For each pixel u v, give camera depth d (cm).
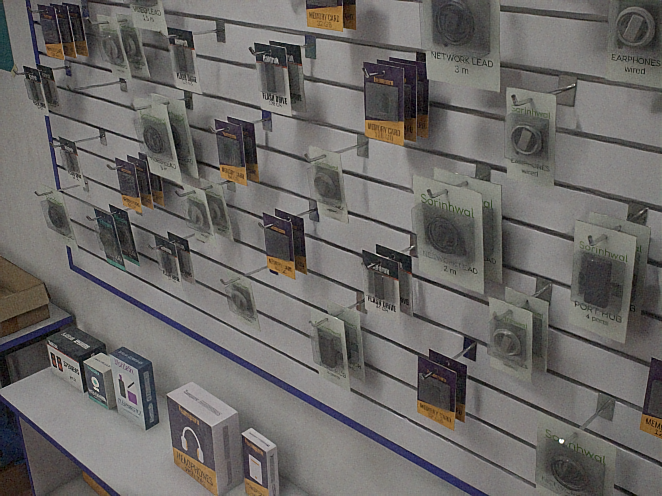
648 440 114.1
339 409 162.3
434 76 111.2
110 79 182.5
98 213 186.8
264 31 142.3
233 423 178.9
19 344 234.2
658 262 105.8
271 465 174.0
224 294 179.4
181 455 189.5
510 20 108.2
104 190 200.9
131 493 184.4
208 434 176.3
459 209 113.0
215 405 181.1
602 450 108.7
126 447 199.5
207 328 187.7
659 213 102.3
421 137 125.2
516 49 109.0
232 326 181.3
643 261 100.7
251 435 176.6
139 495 183.8
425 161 126.2
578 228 100.3
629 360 112.2
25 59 212.4
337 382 147.1
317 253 151.5
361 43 129.2
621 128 102.2
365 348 150.6
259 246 163.5
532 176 104.5
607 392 116.4
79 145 202.5
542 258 116.8
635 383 112.7
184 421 182.8
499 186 112.4
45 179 226.9
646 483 116.7
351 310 141.6
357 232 142.1
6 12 211.4
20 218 247.7
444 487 150.8
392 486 161.6
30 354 278.9
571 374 119.8
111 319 226.1
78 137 201.5
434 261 121.6
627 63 91.0
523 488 134.0
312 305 158.7
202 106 161.8
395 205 133.7
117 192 196.7
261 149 153.2
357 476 168.8
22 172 236.0
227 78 153.5
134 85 176.5
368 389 153.9
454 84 117.8
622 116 101.6
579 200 109.6
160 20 149.4
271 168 153.0
